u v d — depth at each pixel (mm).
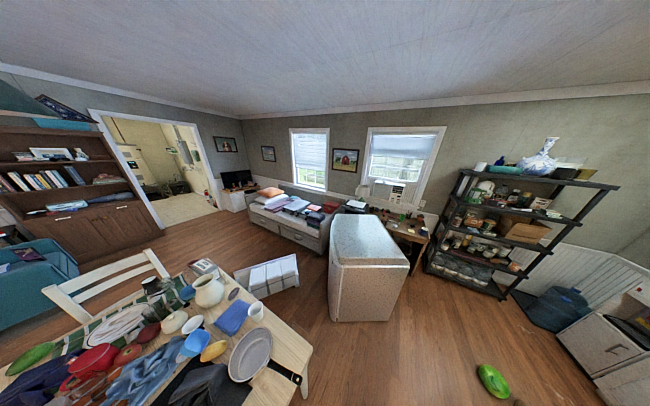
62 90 1606
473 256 1679
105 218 1854
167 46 951
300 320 1363
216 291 803
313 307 1481
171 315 689
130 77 1492
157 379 555
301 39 815
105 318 733
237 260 2012
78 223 1713
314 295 1601
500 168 1287
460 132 1584
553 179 1158
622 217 1266
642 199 1188
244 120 3278
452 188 1762
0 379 538
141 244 2200
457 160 1681
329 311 1407
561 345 1289
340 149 2340
